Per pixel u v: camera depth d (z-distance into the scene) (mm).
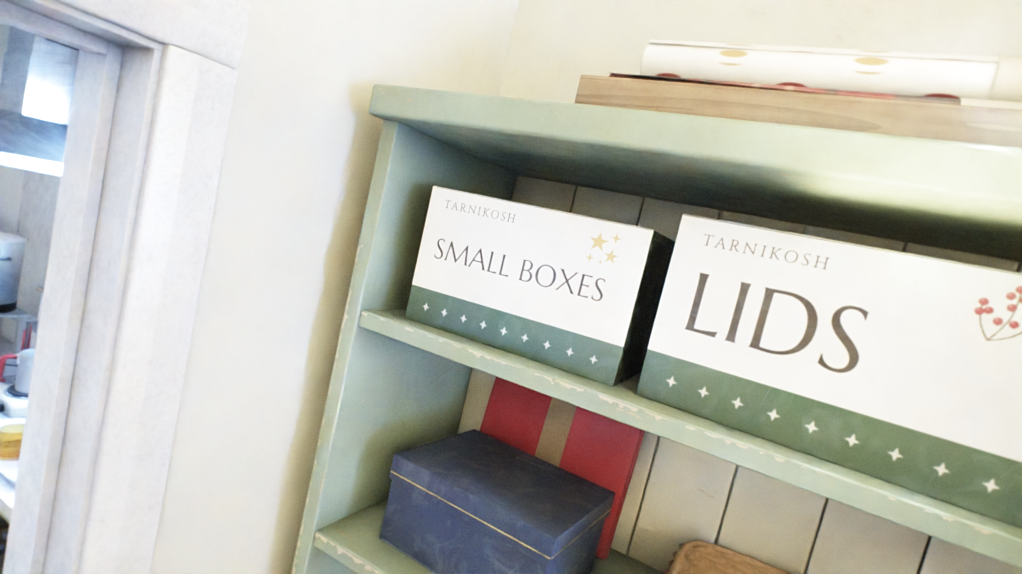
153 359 525
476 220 633
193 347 574
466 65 842
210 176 528
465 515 639
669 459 783
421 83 767
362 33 659
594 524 687
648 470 796
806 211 610
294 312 677
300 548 701
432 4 747
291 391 704
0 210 3035
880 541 668
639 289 558
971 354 427
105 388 509
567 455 819
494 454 766
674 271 538
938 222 505
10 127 2353
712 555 694
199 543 642
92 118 496
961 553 632
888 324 453
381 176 649
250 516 698
